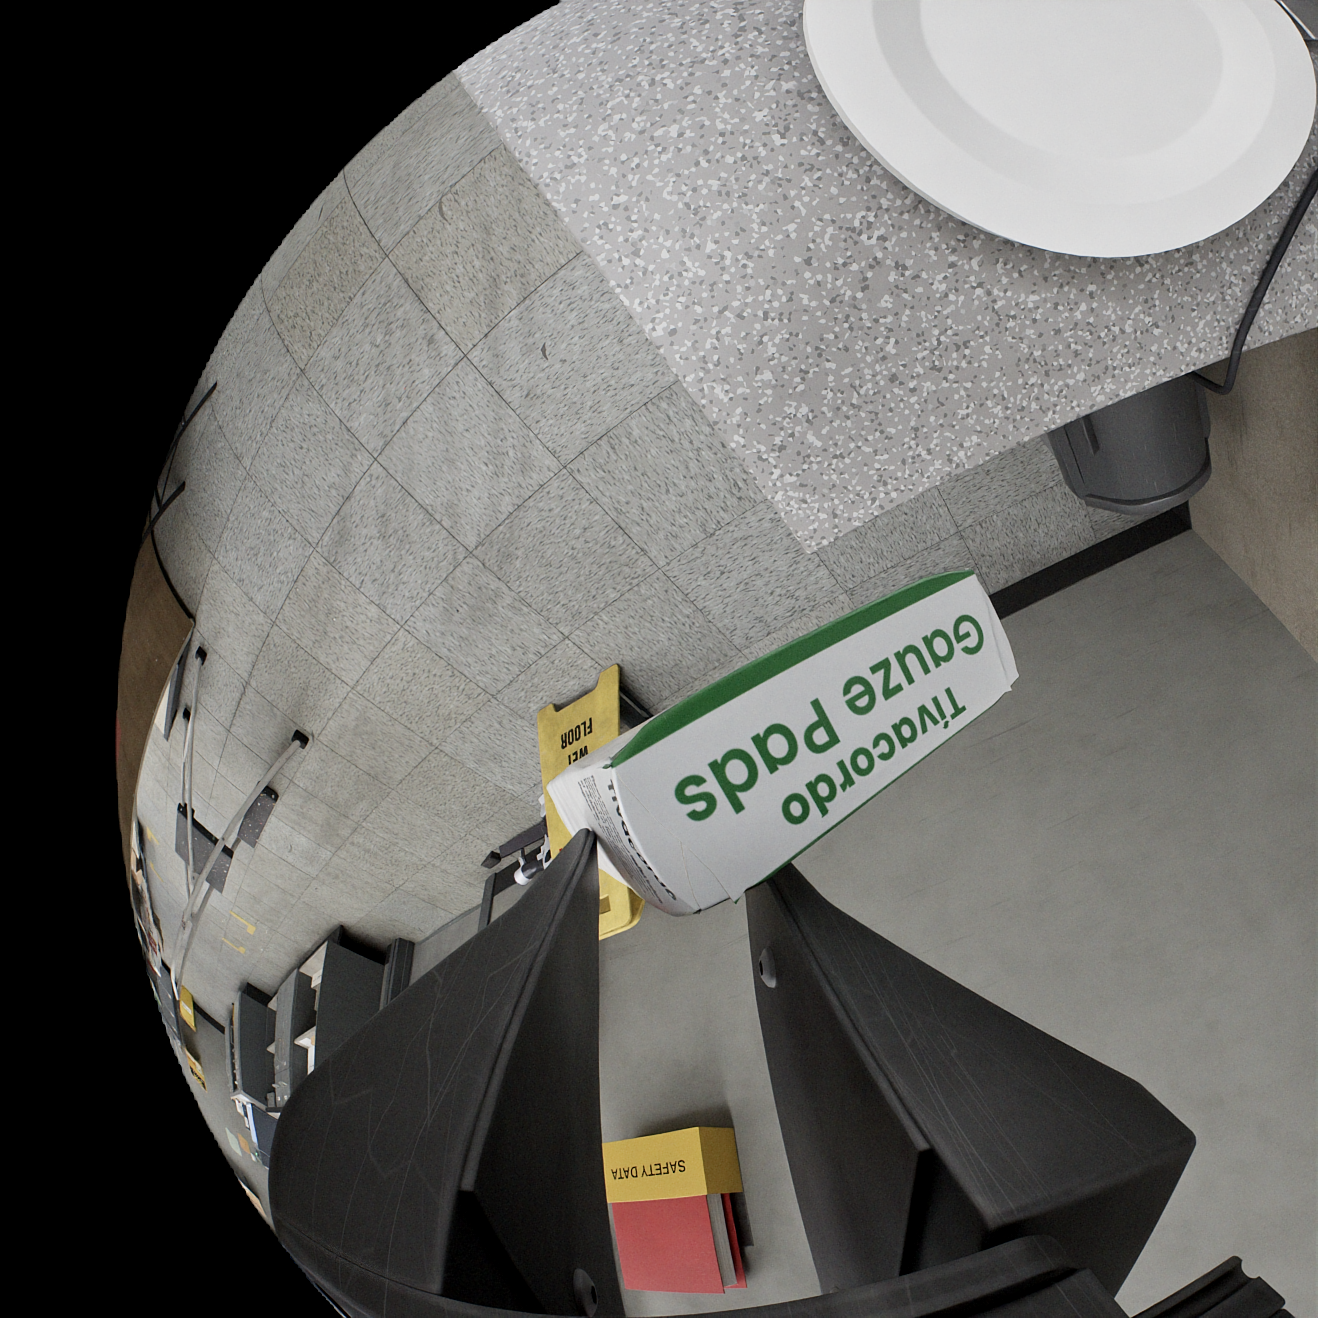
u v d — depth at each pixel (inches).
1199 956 34.96
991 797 47.17
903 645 3.52
